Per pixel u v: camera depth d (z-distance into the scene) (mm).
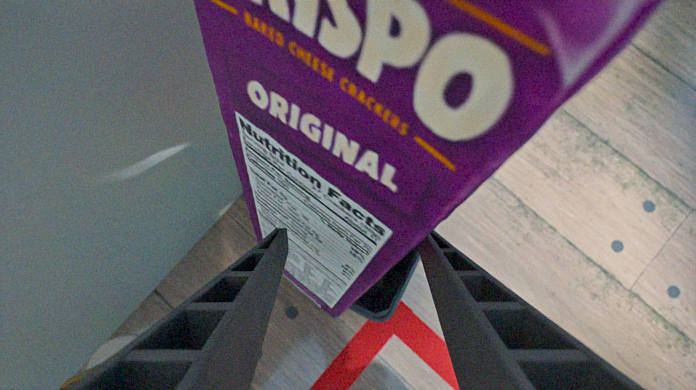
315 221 106
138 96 189
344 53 52
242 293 75
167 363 55
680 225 394
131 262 314
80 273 262
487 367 60
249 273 85
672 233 393
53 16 130
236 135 97
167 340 65
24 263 208
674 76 417
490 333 61
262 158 96
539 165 409
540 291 390
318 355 389
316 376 386
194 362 54
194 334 72
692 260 389
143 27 162
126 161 217
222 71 76
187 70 204
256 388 386
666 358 376
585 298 387
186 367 55
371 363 386
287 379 386
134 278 343
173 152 249
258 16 58
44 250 214
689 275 386
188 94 219
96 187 212
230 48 69
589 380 55
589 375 55
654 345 378
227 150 311
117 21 151
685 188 399
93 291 296
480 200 406
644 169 404
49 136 163
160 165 248
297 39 57
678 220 395
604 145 409
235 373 67
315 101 64
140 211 268
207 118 253
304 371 387
